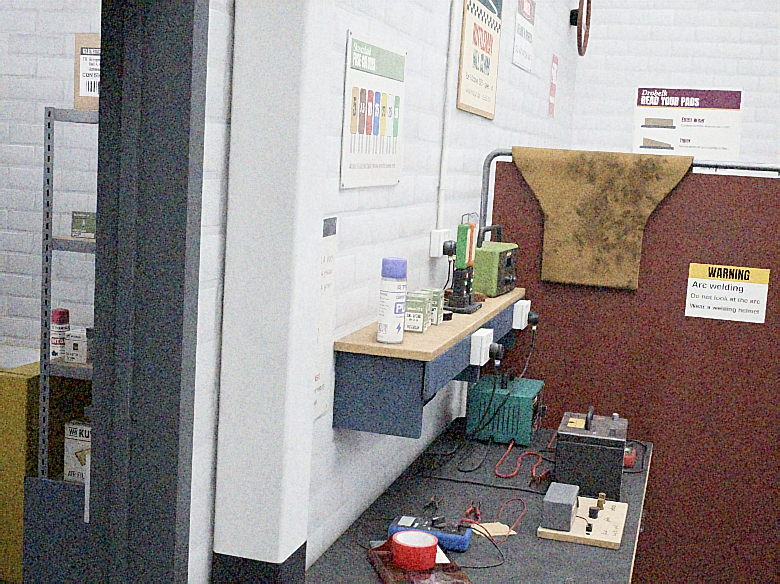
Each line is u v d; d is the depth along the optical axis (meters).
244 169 1.664
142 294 1.604
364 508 2.658
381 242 2.582
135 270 1.600
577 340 3.482
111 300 1.620
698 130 5.898
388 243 2.643
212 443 1.740
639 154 3.350
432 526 2.374
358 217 2.381
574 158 3.390
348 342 2.285
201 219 1.622
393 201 2.644
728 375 3.351
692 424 3.408
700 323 3.365
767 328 3.306
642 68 5.953
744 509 3.385
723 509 3.398
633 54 5.960
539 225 3.472
